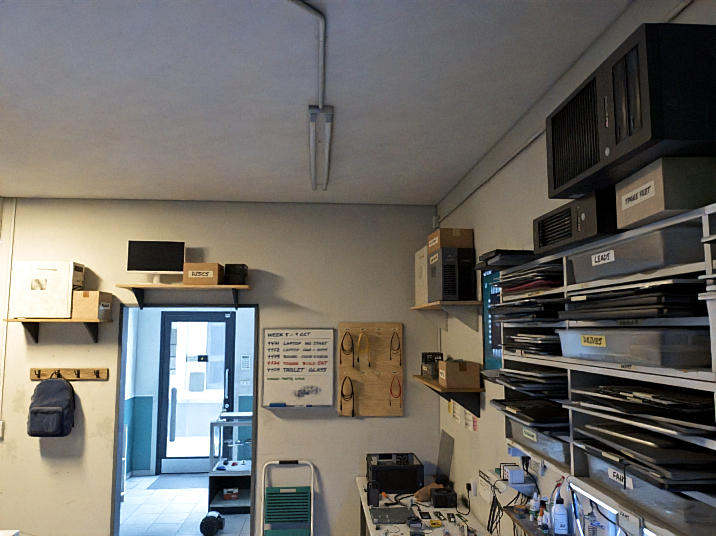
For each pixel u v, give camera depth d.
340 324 4.249
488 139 2.895
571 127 1.139
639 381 1.380
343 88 2.282
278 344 4.197
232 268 4.063
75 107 2.471
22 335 4.058
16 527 3.908
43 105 2.447
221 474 5.416
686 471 0.905
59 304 3.890
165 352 7.043
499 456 2.860
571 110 1.142
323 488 4.119
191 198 4.211
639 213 1.013
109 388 4.069
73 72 2.132
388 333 4.272
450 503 3.424
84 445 4.009
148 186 3.854
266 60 2.043
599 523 1.689
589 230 1.187
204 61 2.049
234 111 2.524
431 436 4.230
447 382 3.116
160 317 7.067
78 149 3.053
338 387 4.212
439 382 3.340
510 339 1.866
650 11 1.579
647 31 0.858
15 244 4.126
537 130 2.403
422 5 1.693
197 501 5.823
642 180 1.001
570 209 1.277
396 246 4.373
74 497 3.964
